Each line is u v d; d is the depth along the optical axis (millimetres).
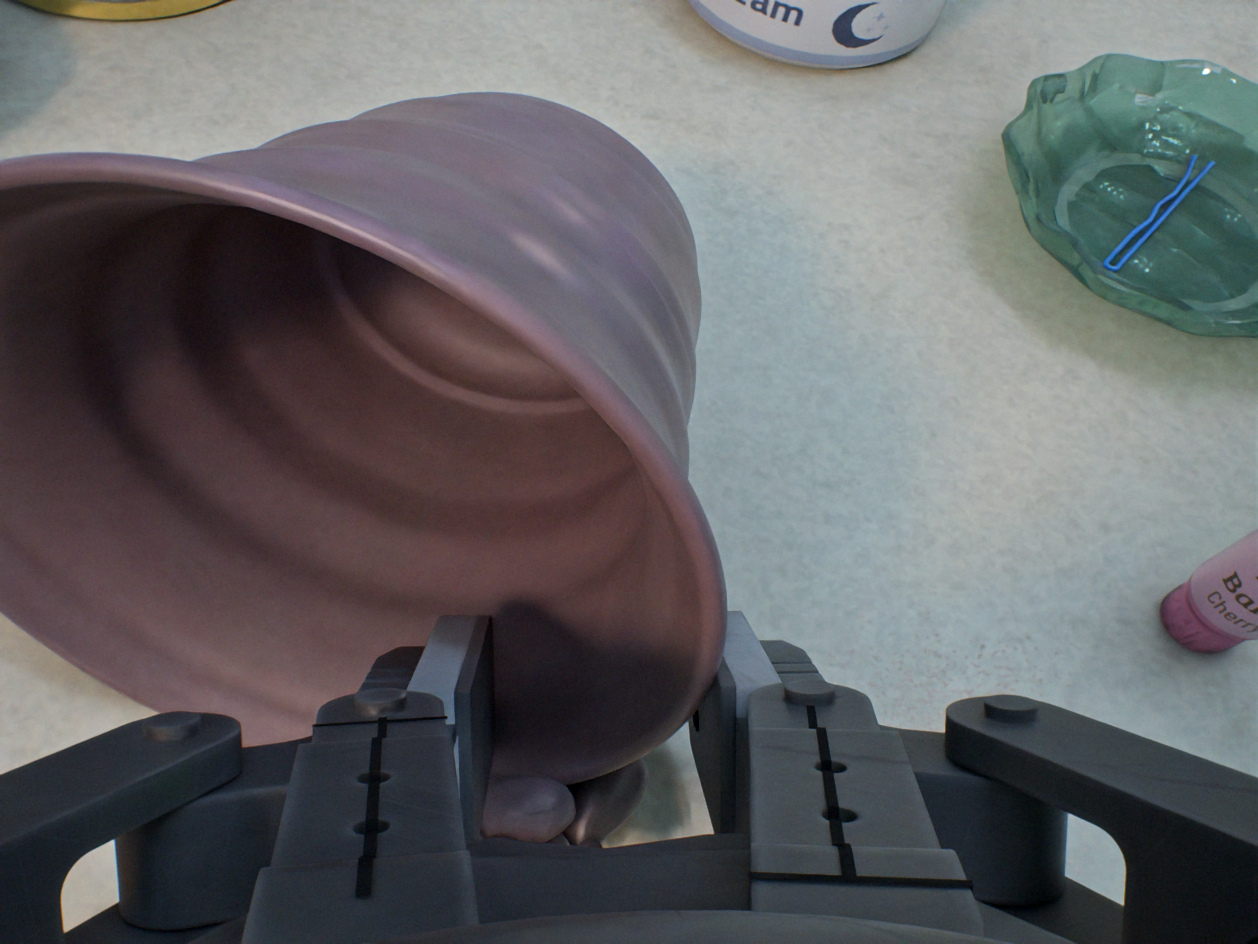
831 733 101
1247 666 211
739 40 274
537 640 170
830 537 212
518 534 188
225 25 259
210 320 182
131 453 175
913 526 216
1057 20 302
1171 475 231
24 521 167
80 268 147
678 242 173
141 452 177
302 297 198
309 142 148
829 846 75
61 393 163
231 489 187
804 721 117
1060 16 303
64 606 172
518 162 149
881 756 96
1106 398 238
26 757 174
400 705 120
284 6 265
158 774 105
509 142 156
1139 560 219
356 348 207
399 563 190
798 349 234
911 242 254
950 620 207
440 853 75
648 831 181
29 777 104
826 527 213
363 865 72
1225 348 250
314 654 180
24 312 148
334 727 116
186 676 177
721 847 94
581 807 163
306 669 179
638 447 113
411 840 81
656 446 114
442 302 211
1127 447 233
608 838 166
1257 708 206
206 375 183
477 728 139
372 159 134
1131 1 311
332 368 203
